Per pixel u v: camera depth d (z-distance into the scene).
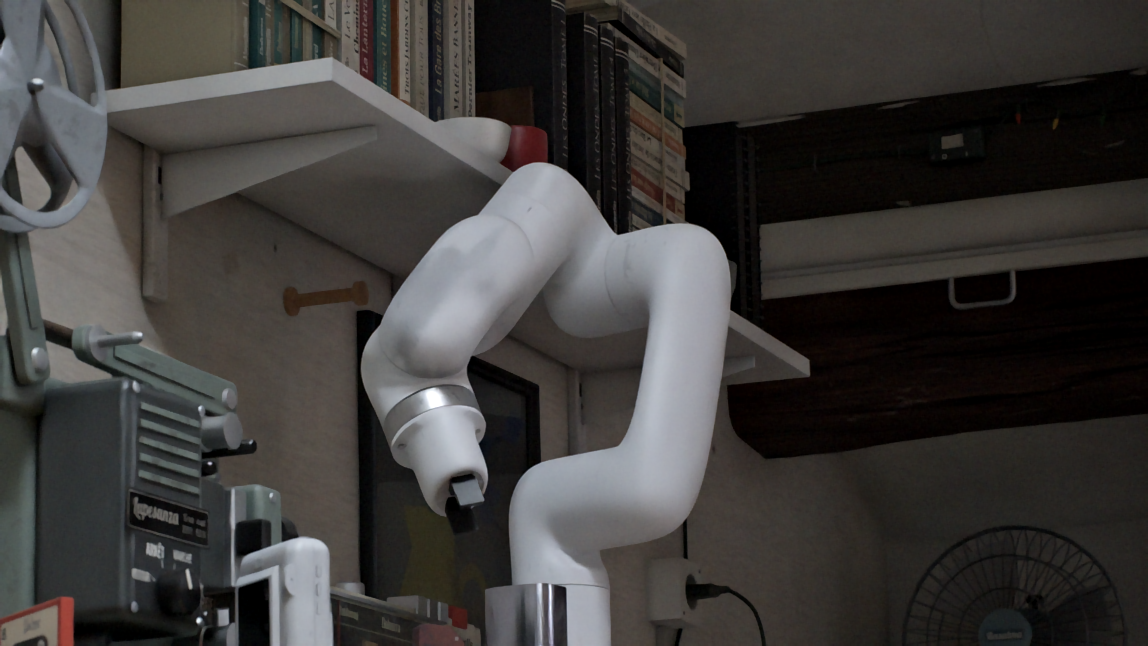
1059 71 3.789
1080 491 4.448
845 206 3.875
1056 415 3.967
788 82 3.878
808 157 3.905
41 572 2.145
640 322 2.822
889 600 4.601
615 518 2.709
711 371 2.748
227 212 2.888
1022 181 3.795
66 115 2.154
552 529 2.754
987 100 3.829
